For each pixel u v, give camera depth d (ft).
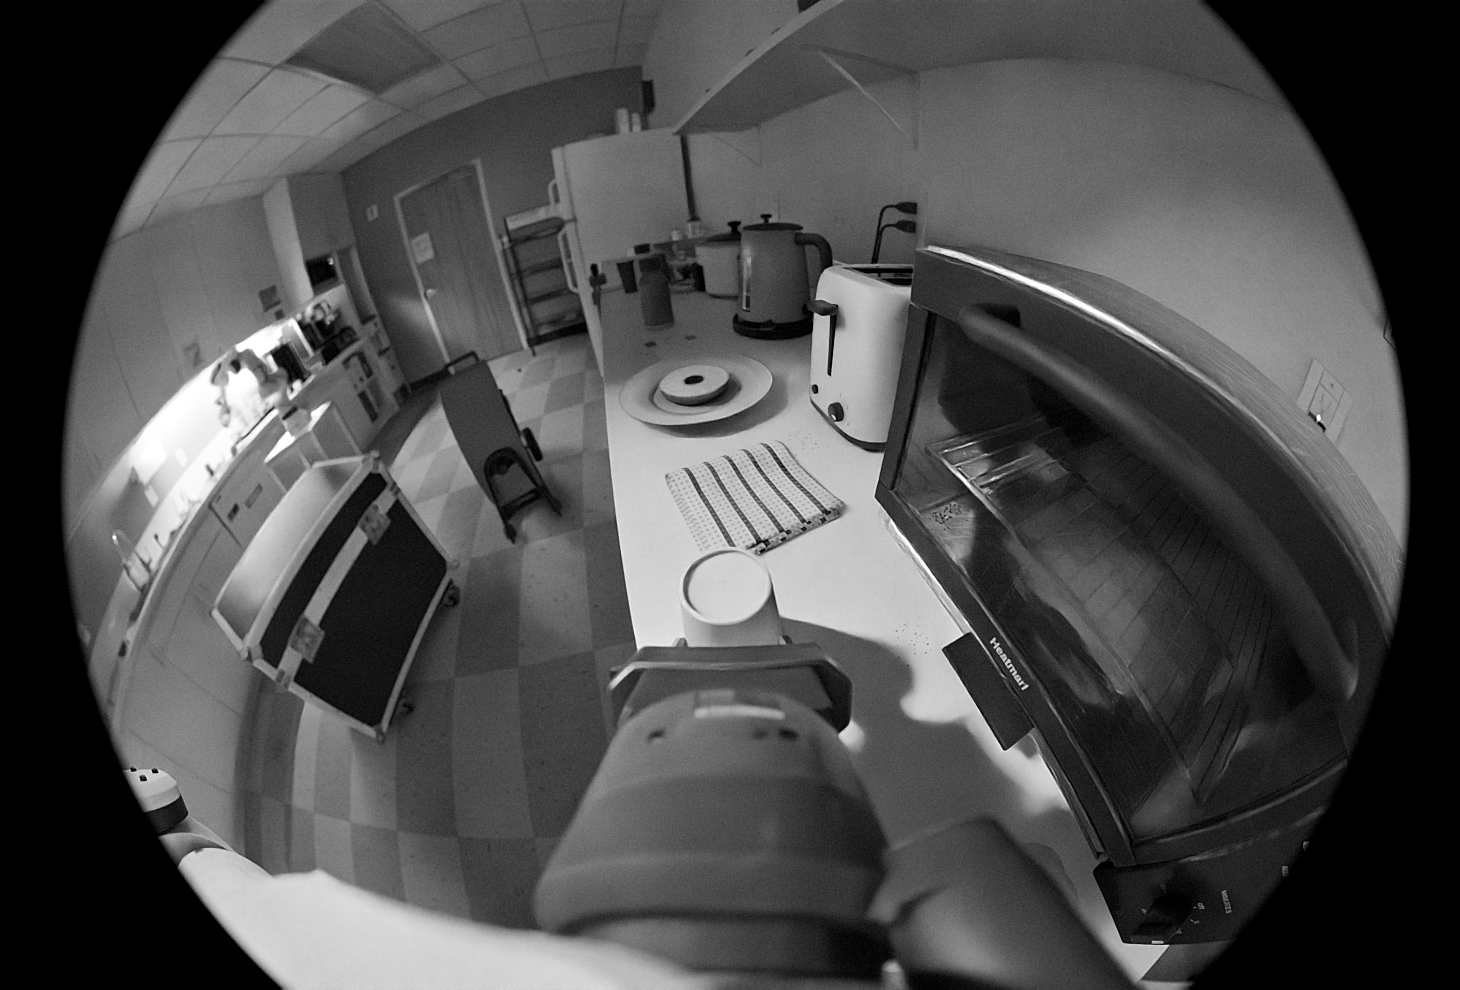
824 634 0.916
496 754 2.917
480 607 4.336
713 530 1.173
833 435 1.537
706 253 2.902
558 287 11.101
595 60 5.810
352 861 1.342
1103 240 0.883
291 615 1.723
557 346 11.595
